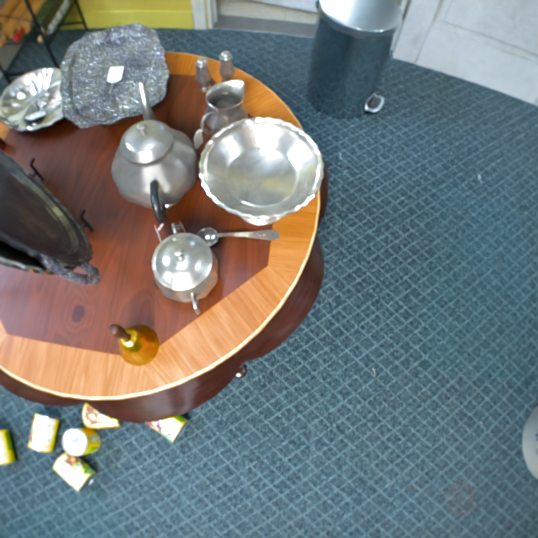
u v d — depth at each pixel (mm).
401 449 1096
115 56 732
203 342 593
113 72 709
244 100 782
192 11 1638
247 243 660
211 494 1015
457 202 1442
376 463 1077
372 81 1384
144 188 580
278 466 1059
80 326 586
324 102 1498
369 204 1407
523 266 1360
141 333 547
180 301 567
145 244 647
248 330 605
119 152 587
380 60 1292
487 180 1497
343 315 1245
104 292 610
